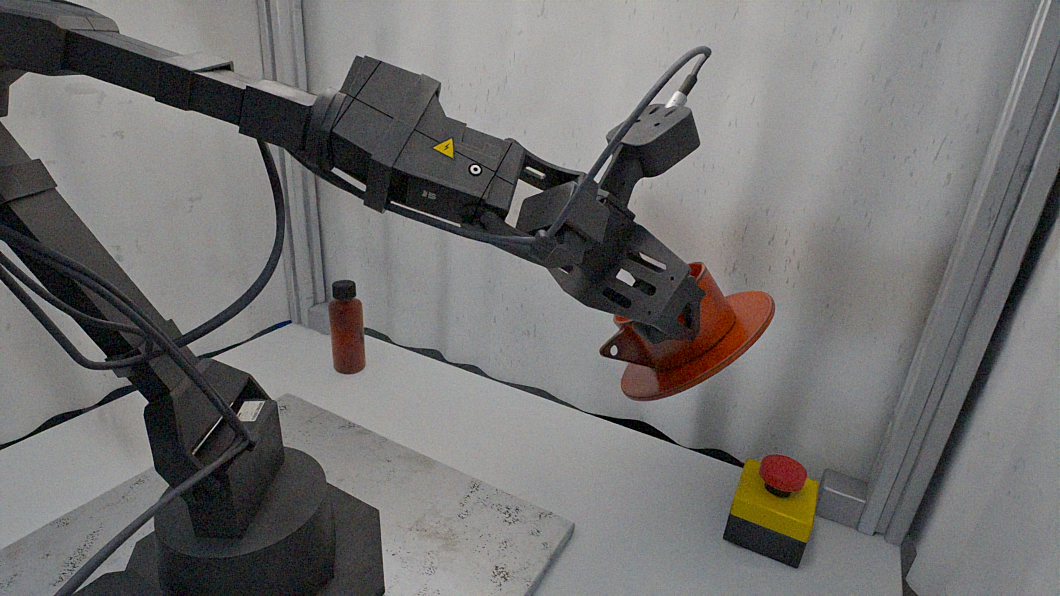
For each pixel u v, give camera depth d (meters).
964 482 0.448
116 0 0.611
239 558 0.388
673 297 0.343
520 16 0.619
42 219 0.345
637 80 0.574
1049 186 0.404
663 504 0.585
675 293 0.342
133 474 0.584
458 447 0.654
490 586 0.470
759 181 0.548
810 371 0.590
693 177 0.589
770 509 0.509
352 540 0.496
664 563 0.515
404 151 0.316
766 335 0.596
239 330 0.849
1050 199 0.427
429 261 0.809
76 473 0.580
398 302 0.846
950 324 0.464
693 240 0.611
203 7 0.696
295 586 0.422
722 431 0.663
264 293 0.882
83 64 0.298
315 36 0.769
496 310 0.760
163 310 0.747
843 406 0.582
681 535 0.547
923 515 0.538
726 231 0.576
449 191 0.320
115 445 0.624
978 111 0.447
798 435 0.621
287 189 0.837
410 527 0.525
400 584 0.467
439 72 0.700
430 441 0.662
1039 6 0.394
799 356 0.585
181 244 0.747
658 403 0.695
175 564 0.392
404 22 0.688
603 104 0.606
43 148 0.593
